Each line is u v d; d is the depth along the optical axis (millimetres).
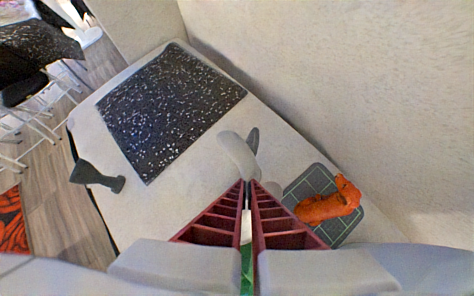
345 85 307
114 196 402
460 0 141
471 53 152
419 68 189
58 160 1308
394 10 172
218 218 58
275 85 485
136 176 419
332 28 251
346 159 443
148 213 383
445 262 128
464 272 118
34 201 1175
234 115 467
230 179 402
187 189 399
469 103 172
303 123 499
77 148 466
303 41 314
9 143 1339
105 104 505
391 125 276
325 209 288
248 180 122
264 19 347
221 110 467
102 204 396
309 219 311
